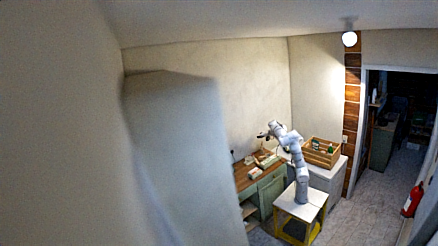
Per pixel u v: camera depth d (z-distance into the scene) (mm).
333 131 2242
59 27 73
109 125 215
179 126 605
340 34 1944
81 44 130
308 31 1771
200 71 1719
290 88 2705
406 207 1146
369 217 1724
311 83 2396
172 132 587
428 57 1251
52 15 60
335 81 2112
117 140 247
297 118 2701
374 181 2364
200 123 663
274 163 2004
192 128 641
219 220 745
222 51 1870
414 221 718
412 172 2250
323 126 2356
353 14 737
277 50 2443
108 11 314
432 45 1199
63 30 81
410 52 1385
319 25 1213
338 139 2197
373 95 2126
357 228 1616
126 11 354
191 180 643
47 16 54
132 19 441
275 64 2438
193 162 648
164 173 566
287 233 1636
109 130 205
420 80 2998
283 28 1319
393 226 1441
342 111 2100
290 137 1502
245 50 2075
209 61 1777
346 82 1994
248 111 2181
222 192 751
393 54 1525
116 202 112
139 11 383
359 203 2017
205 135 680
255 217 1972
